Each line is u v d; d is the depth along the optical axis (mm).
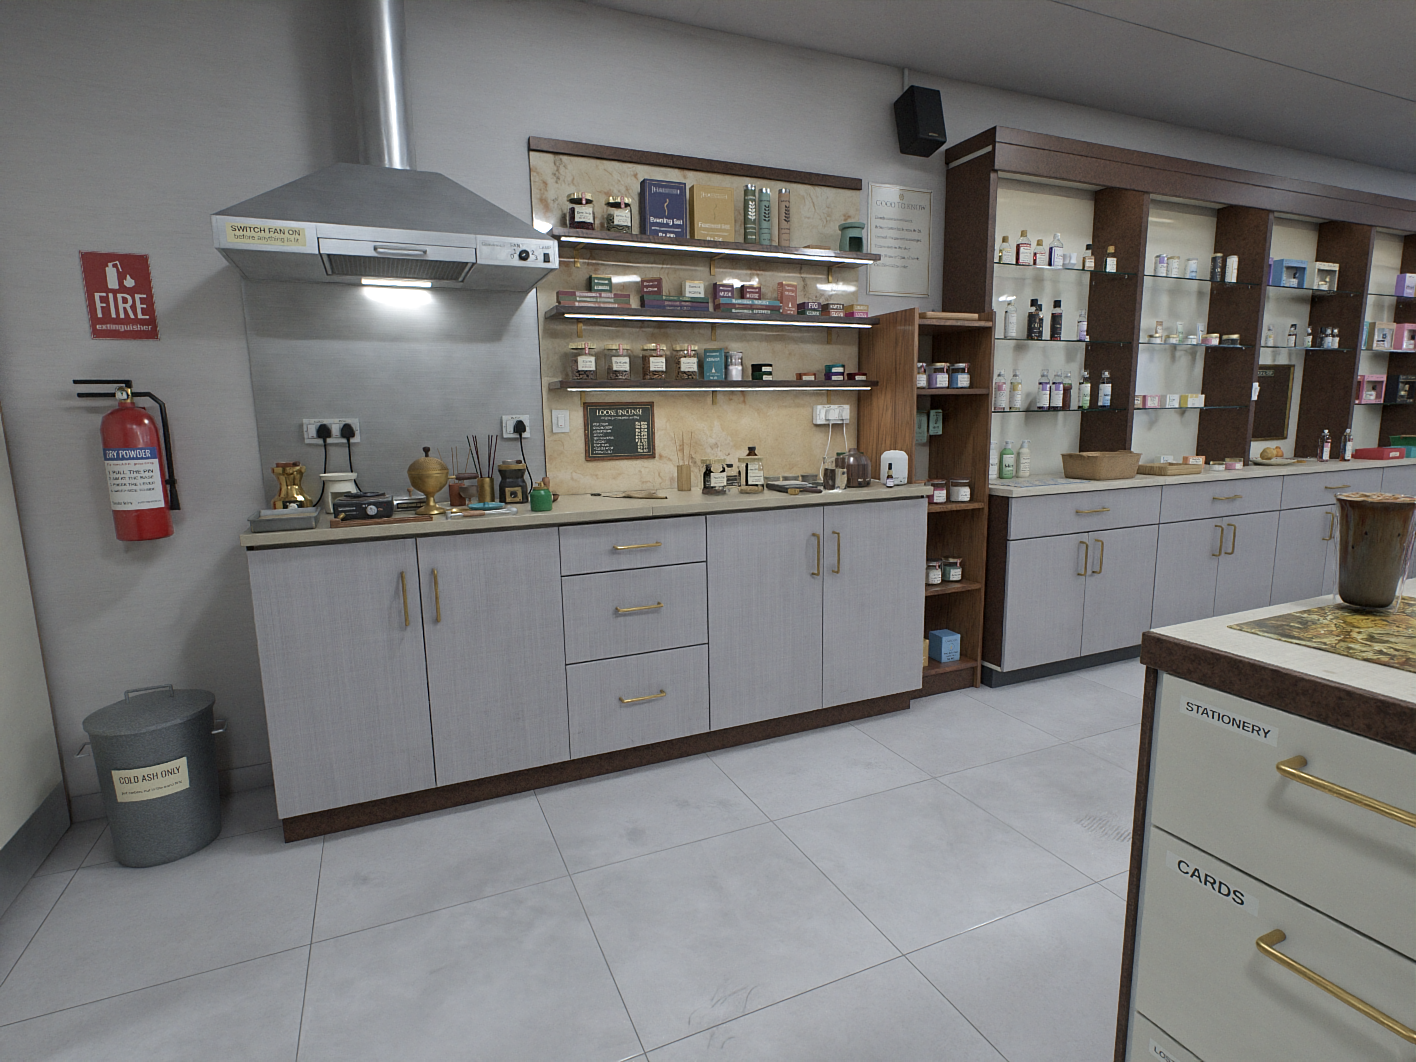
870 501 2689
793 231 2900
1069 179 3069
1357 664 749
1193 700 821
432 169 2375
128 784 1944
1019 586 3064
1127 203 3354
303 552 1953
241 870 1979
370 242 1919
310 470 2351
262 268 2066
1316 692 711
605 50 2536
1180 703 835
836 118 2921
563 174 2525
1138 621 3399
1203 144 3765
